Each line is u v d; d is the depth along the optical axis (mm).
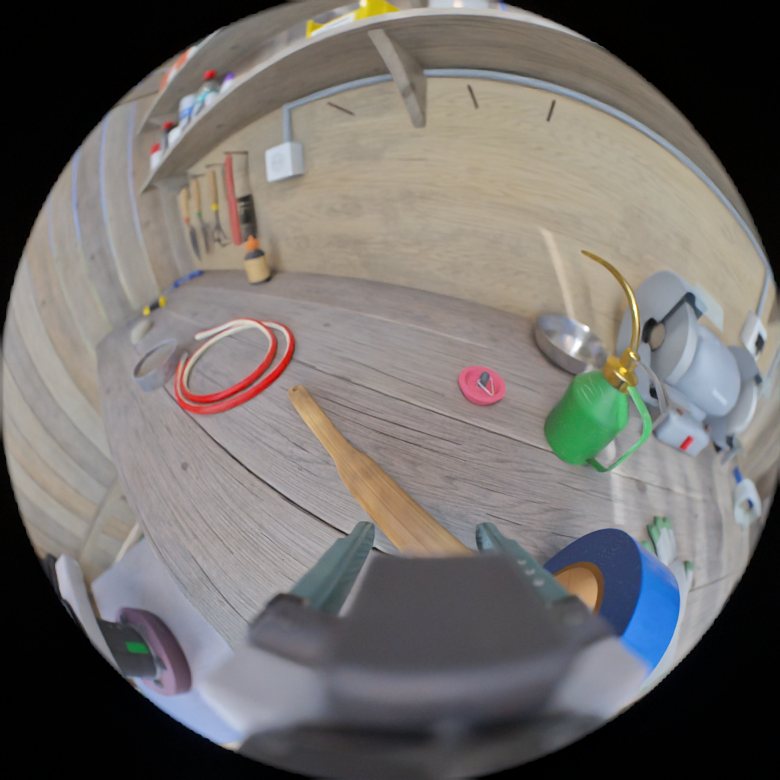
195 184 393
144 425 220
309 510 181
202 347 329
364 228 442
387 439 234
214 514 163
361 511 183
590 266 296
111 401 243
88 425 424
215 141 299
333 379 292
